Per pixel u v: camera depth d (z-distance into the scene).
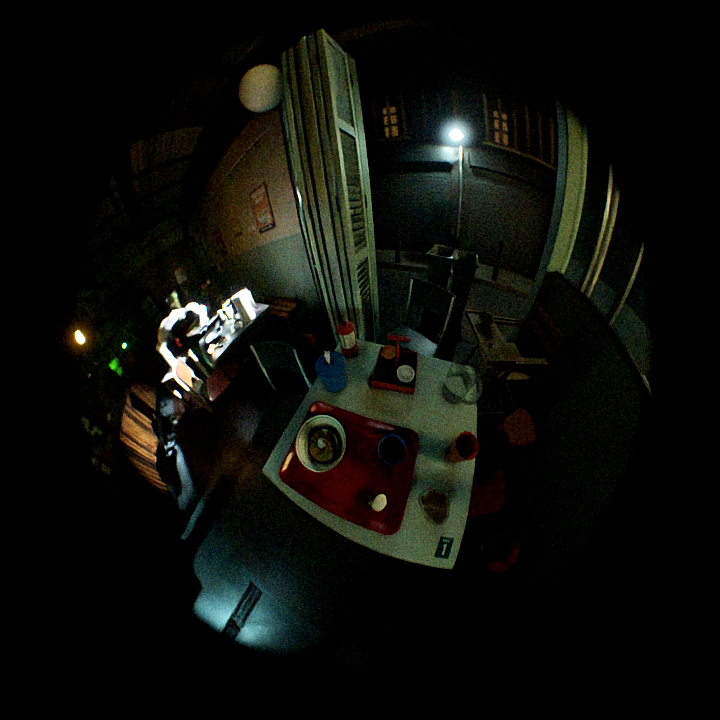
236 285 2.531
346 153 0.624
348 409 0.555
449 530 0.230
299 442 0.421
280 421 0.833
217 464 0.908
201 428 1.156
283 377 1.643
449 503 0.286
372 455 0.430
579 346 0.324
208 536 0.387
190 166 0.901
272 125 0.590
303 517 0.717
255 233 1.495
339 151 0.546
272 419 0.843
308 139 0.512
